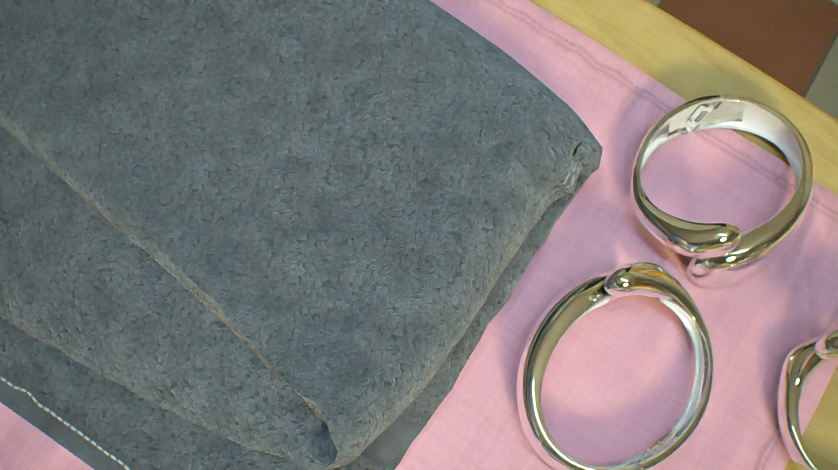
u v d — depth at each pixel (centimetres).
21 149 36.6
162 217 34.7
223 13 37.7
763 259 36.9
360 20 37.7
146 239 34.4
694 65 41.3
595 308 37.9
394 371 33.2
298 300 34.1
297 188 35.6
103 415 35.3
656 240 38.8
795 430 35.1
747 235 36.6
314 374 32.7
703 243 35.6
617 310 37.9
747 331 37.8
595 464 36.1
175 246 34.3
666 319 37.9
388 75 36.9
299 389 32.5
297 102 36.7
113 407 35.4
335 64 37.1
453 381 36.1
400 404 33.2
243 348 34.6
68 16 37.5
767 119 39.5
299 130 36.3
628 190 39.4
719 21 130.1
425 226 35.0
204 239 34.7
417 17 37.9
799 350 36.4
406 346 33.6
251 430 33.9
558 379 37.1
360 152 36.1
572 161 36.3
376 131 36.3
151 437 35.1
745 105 39.4
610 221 39.0
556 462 34.4
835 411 37.0
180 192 35.4
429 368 33.9
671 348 37.5
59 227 35.8
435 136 36.0
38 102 36.0
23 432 35.7
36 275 35.7
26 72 36.6
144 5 37.8
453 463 36.0
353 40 37.4
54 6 37.6
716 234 35.5
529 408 34.6
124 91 36.6
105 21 37.5
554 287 38.1
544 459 34.9
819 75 128.3
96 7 37.7
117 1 37.8
